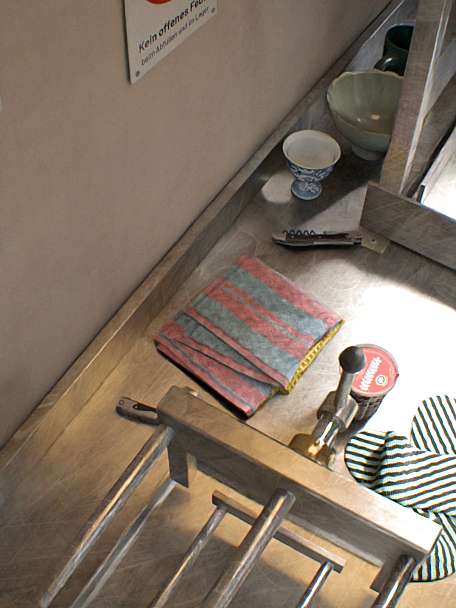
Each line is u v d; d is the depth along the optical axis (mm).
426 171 1166
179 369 960
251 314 977
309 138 1104
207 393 941
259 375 932
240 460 670
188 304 1001
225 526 827
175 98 825
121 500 659
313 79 1188
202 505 841
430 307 1024
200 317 974
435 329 1003
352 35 1259
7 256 682
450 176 1103
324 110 1240
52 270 763
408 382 955
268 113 1086
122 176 803
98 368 917
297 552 810
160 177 882
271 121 1111
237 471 692
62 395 867
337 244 1085
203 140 938
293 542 749
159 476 876
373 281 1048
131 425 913
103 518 646
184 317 986
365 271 1057
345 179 1161
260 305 986
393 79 1172
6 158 616
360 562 803
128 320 932
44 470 875
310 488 644
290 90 1121
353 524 642
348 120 1183
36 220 698
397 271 1059
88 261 821
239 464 678
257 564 801
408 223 1044
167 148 864
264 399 927
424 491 860
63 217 737
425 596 794
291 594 782
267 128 1110
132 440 902
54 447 893
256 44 942
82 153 715
